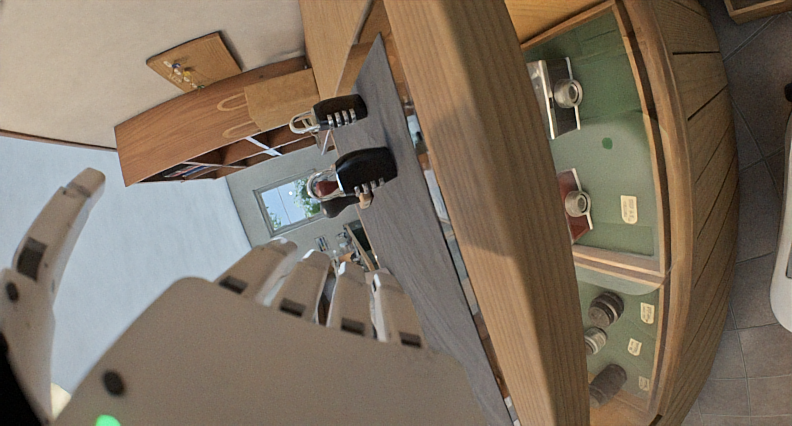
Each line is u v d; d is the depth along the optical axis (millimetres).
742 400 541
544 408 144
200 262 2129
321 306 2820
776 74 412
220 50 657
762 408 431
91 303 539
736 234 552
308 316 72
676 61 280
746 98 517
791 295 264
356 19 206
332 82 404
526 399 165
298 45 934
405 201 241
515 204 121
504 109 119
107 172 1008
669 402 341
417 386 54
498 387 211
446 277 215
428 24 116
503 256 127
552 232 131
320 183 465
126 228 1112
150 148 723
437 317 306
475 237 146
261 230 4138
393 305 105
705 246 341
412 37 133
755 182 546
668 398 339
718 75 438
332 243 4725
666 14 283
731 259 526
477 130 114
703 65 363
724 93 459
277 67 989
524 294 125
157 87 635
